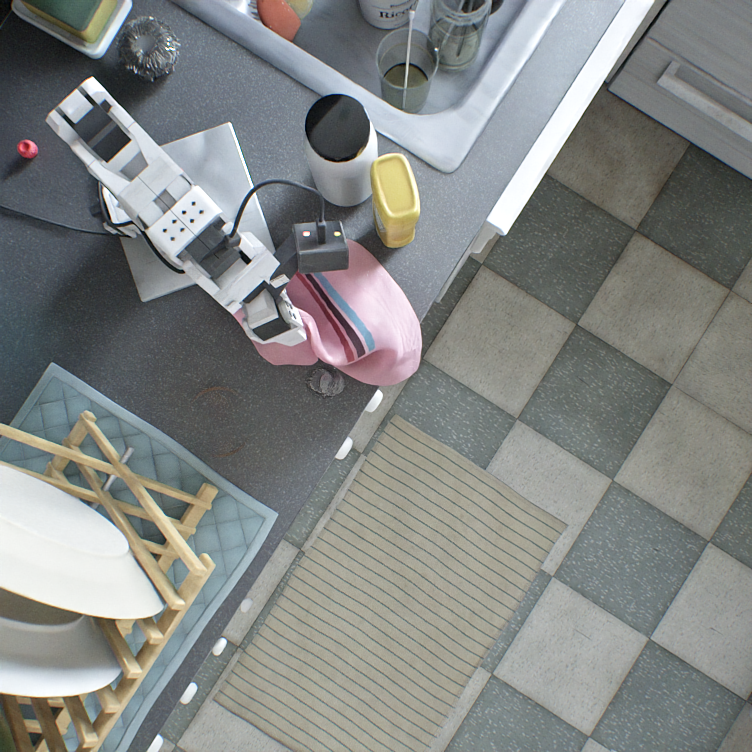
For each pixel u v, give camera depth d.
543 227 1.664
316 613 1.622
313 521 1.637
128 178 0.571
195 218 0.464
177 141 0.736
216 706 1.621
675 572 1.633
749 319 1.656
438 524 1.632
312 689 1.617
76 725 0.525
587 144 1.671
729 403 1.648
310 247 0.498
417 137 0.743
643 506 1.639
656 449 1.644
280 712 1.612
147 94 0.747
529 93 0.747
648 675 1.624
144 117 0.746
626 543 1.636
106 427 0.728
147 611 0.488
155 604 0.510
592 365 1.651
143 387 0.735
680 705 1.621
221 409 0.734
